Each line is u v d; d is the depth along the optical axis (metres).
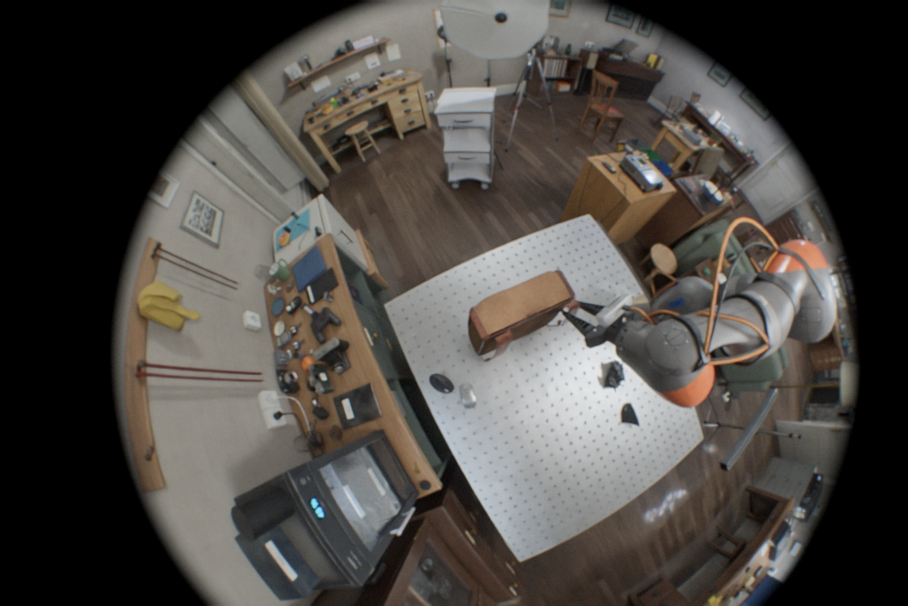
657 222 1.477
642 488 0.853
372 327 1.069
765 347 0.199
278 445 0.668
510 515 0.858
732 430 1.568
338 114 1.332
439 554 0.726
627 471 0.872
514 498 0.868
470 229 1.854
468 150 1.439
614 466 0.874
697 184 1.068
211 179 0.495
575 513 0.850
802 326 0.179
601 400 0.913
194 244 0.443
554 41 1.230
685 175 1.789
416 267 1.817
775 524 0.738
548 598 1.418
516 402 0.919
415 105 1.679
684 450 0.867
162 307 0.256
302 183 1.845
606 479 0.867
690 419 0.886
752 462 1.494
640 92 2.086
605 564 1.455
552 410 0.912
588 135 2.051
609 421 0.900
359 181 1.987
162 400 0.246
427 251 1.834
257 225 0.949
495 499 0.869
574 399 0.916
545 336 0.951
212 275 0.557
